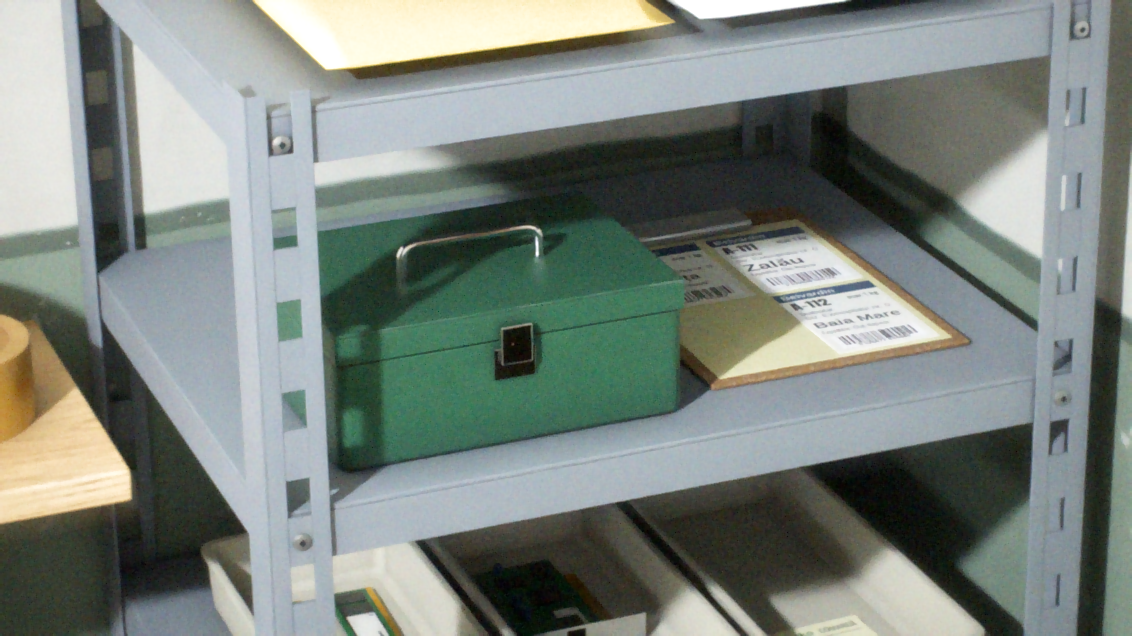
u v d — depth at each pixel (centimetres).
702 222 198.4
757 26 167.2
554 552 206.6
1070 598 185.3
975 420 178.4
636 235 196.6
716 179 208.7
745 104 211.4
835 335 183.4
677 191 206.7
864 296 188.8
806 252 195.5
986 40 169.7
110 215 196.9
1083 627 191.9
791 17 168.5
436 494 166.8
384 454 168.4
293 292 159.0
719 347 182.2
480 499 167.9
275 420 161.2
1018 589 199.1
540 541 207.9
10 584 204.7
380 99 157.4
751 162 211.6
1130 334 181.1
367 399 166.8
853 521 201.6
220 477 172.4
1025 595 198.4
